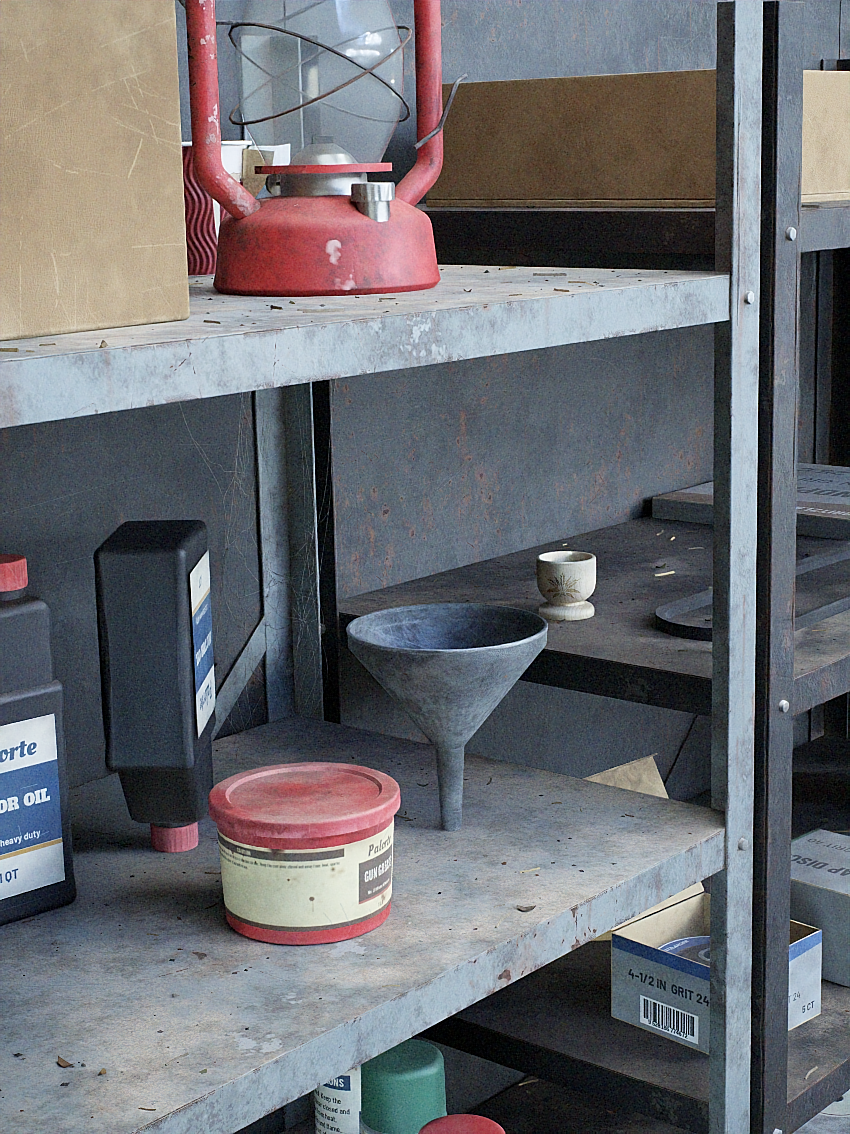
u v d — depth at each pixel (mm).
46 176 962
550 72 1886
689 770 2231
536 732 1994
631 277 1315
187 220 1421
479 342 1120
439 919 1243
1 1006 1130
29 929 1242
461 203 1619
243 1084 1040
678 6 2038
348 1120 1568
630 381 2050
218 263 1251
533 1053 1631
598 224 1447
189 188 1414
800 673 1459
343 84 1195
